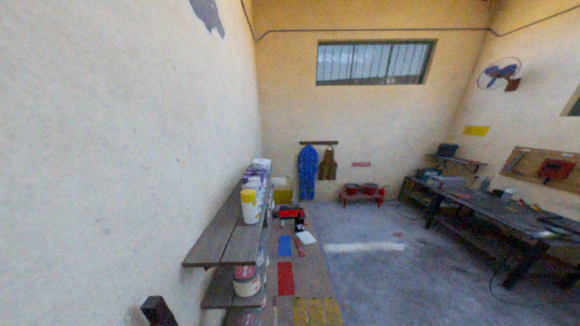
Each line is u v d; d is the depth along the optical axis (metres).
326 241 2.459
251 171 1.136
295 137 3.075
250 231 0.727
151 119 0.463
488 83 2.246
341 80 3.058
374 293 1.717
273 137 3.069
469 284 1.796
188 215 0.628
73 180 0.287
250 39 2.094
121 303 0.364
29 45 0.241
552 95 1.885
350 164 3.320
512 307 1.574
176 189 0.562
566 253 1.822
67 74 0.283
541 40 1.953
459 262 2.071
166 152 0.519
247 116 1.772
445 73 2.674
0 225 0.212
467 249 2.274
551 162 1.848
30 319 0.234
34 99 0.244
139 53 0.430
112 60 0.360
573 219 1.772
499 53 2.330
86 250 0.303
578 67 1.716
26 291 0.232
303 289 1.079
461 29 2.426
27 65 0.238
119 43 0.377
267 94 2.765
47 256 0.253
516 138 2.185
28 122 0.238
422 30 2.437
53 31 0.267
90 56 0.318
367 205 3.468
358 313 1.542
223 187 1.003
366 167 3.352
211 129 0.856
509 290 1.718
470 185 2.738
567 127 1.793
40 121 0.250
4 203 0.215
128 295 0.381
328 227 2.778
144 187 0.433
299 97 2.791
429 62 2.651
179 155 0.584
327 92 2.766
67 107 0.282
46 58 0.258
